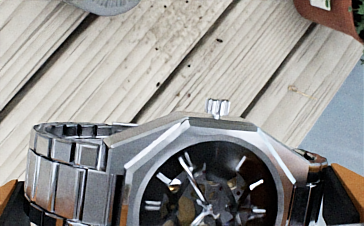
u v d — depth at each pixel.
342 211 0.161
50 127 0.183
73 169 0.157
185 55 0.631
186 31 0.622
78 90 0.564
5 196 0.172
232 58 0.668
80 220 0.160
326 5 0.657
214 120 0.157
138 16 0.584
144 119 0.616
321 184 0.176
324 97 0.780
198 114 0.161
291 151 0.163
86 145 0.156
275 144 0.161
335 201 0.169
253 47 0.684
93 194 0.156
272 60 0.707
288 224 0.169
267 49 0.698
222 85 0.668
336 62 0.780
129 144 0.153
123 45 0.581
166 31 0.608
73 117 0.567
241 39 0.670
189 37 0.626
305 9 0.694
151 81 0.610
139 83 0.602
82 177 0.157
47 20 0.529
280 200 0.162
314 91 0.765
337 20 0.658
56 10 0.532
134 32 0.585
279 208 0.162
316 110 0.776
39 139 0.164
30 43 0.524
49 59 0.552
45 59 0.537
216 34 0.647
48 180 0.161
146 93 0.610
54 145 0.159
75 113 0.567
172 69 0.623
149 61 0.604
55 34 0.537
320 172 0.174
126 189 0.152
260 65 0.697
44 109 0.547
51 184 0.160
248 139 0.157
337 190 0.166
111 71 0.580
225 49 0.659
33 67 0.531
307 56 0.742
